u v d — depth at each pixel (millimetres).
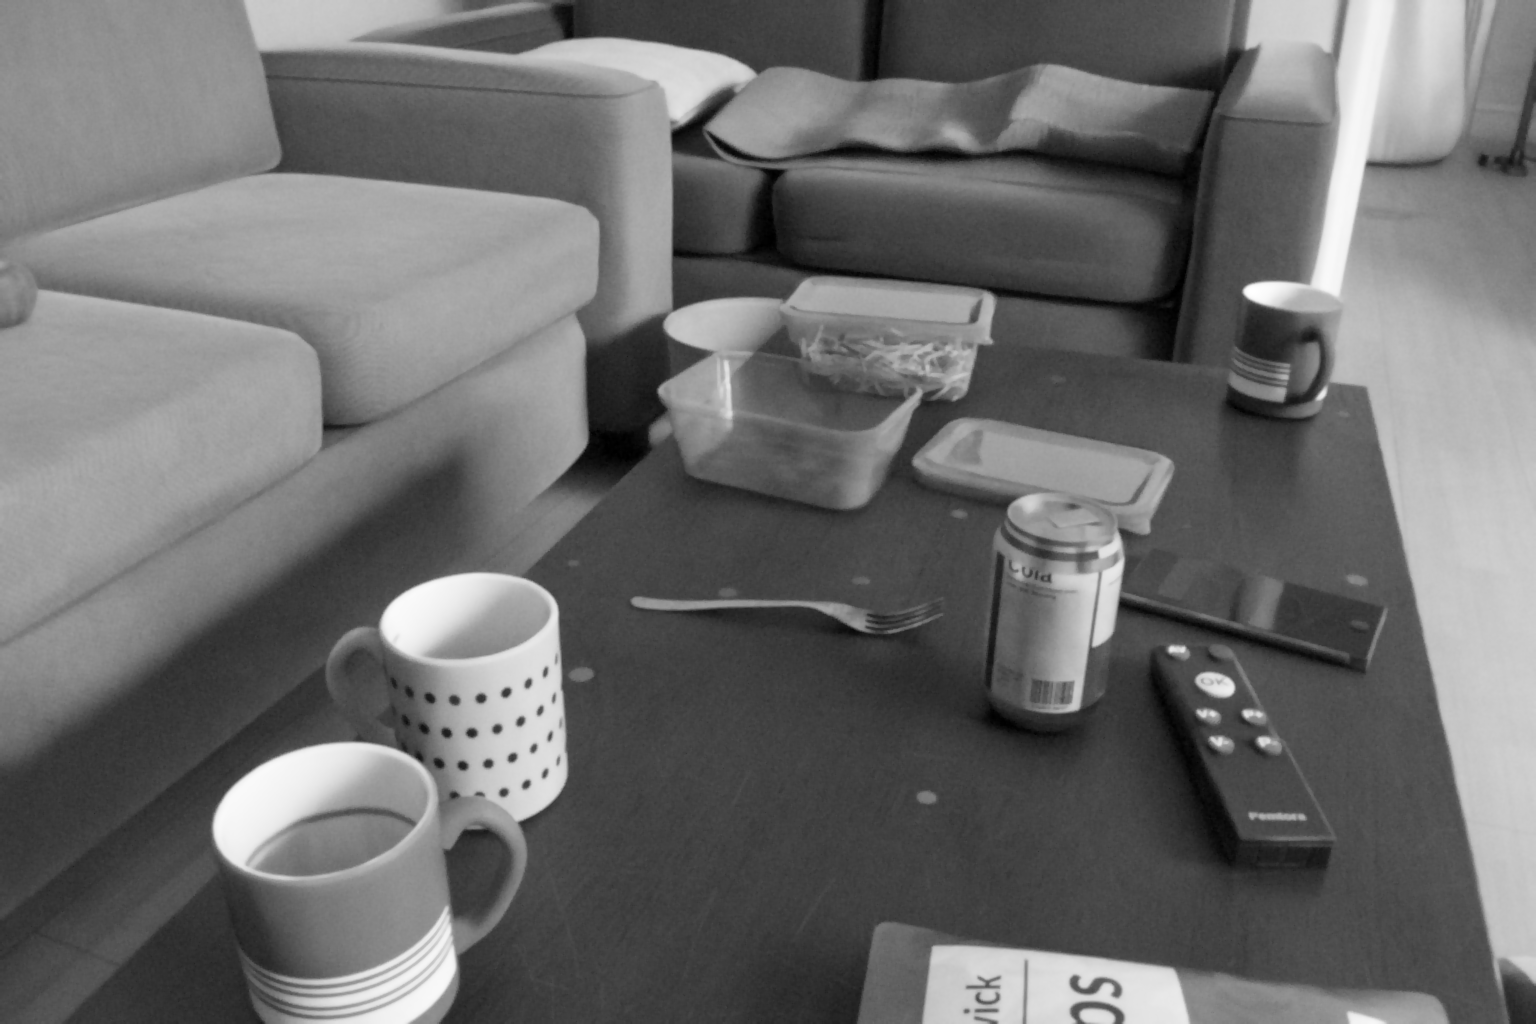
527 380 1638
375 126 1854
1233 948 548
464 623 645
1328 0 2324
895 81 2130
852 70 2331
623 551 865
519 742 596
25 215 1495
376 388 1361
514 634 648
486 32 2312
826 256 1919
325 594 1324
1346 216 2464
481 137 1800
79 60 1532
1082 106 1953
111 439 1038
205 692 1182
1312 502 943
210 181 1774
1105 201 1777
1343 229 2476
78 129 1539
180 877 1178
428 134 1828
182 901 1151
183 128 1679
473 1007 516
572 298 1694
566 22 2543
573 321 1782
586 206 1787
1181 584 812
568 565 847
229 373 1164
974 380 1161
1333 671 742
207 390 1133
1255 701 682
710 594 815
